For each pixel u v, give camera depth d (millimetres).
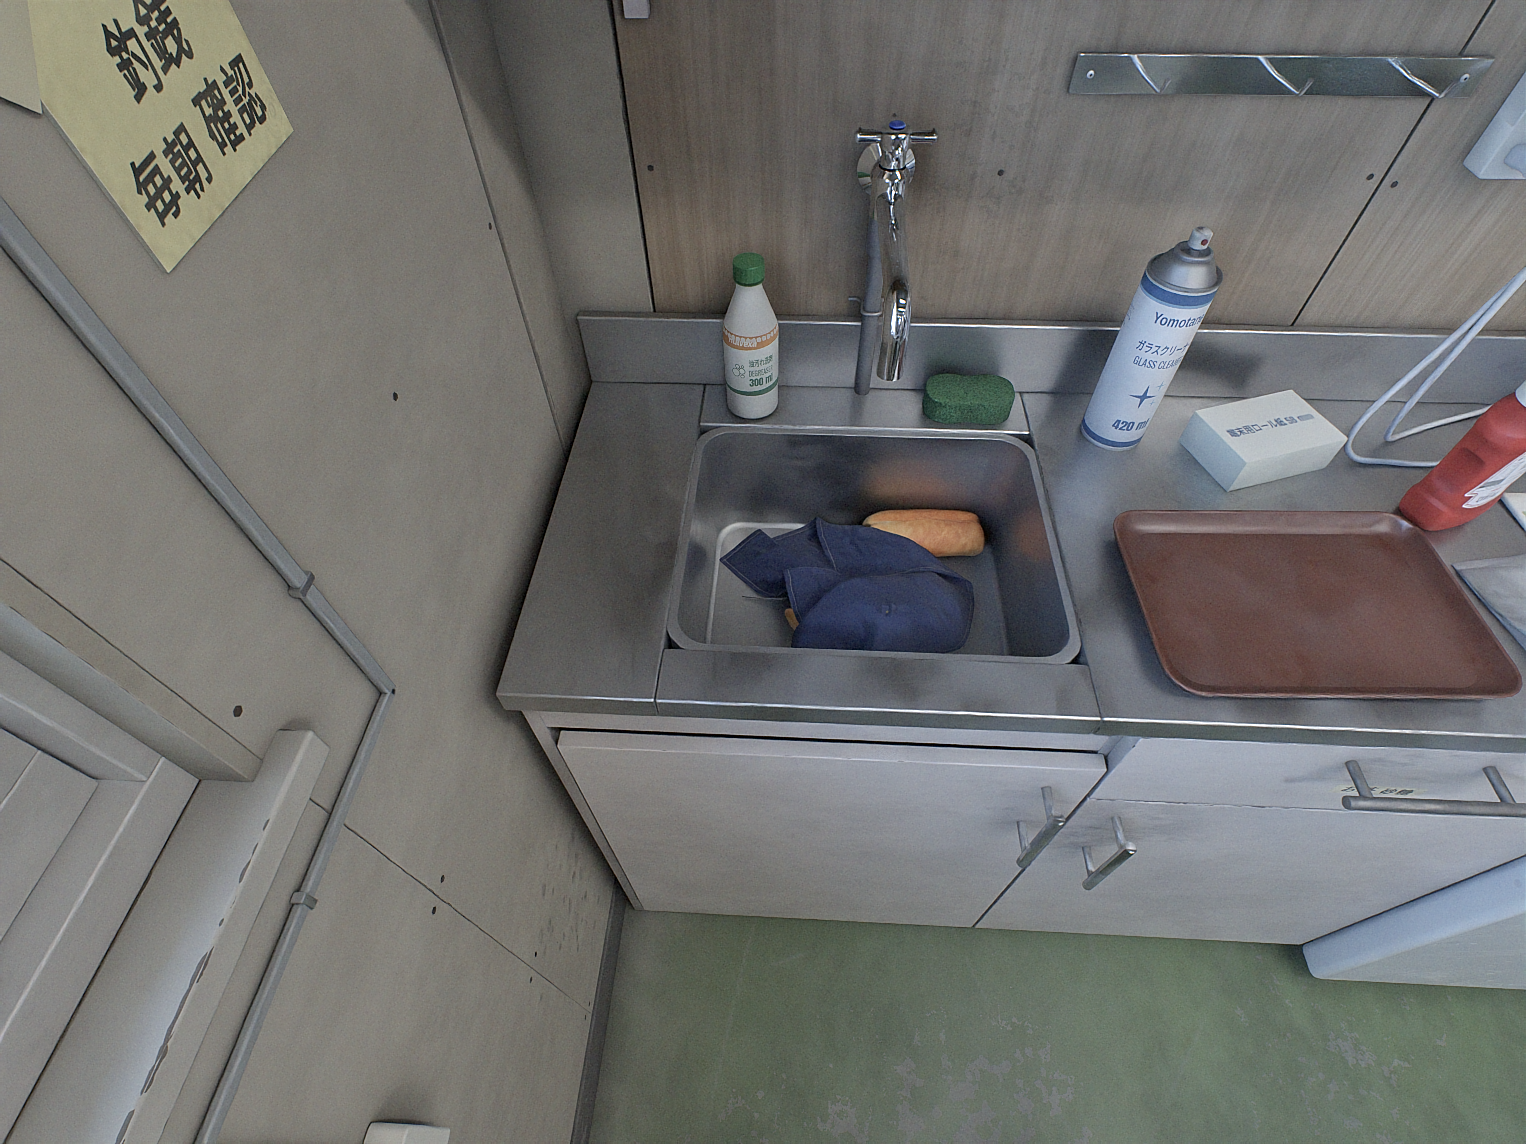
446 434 585
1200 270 668
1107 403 790
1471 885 904
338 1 433
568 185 737
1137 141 681
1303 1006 1187
